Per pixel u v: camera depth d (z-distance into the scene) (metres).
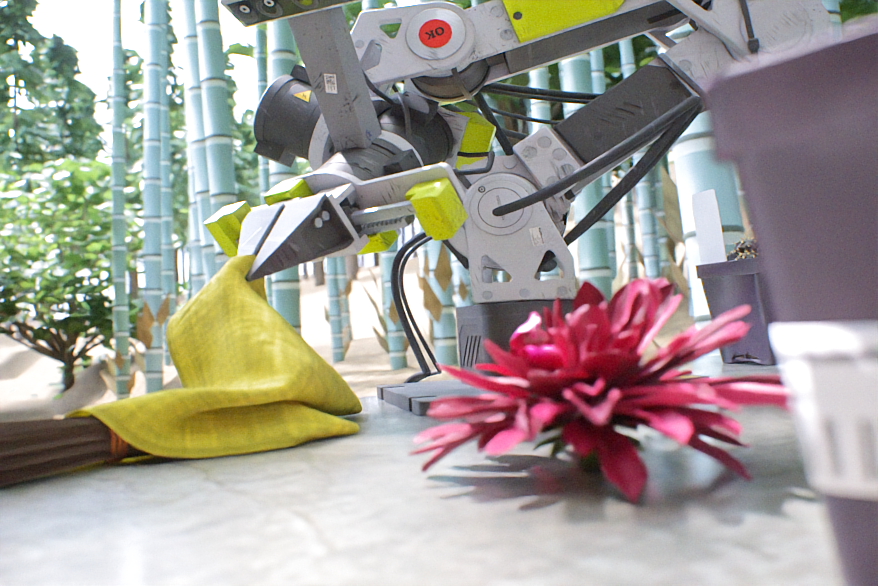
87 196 10.814
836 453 0.112
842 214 0.105
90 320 9.291
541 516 0.197
